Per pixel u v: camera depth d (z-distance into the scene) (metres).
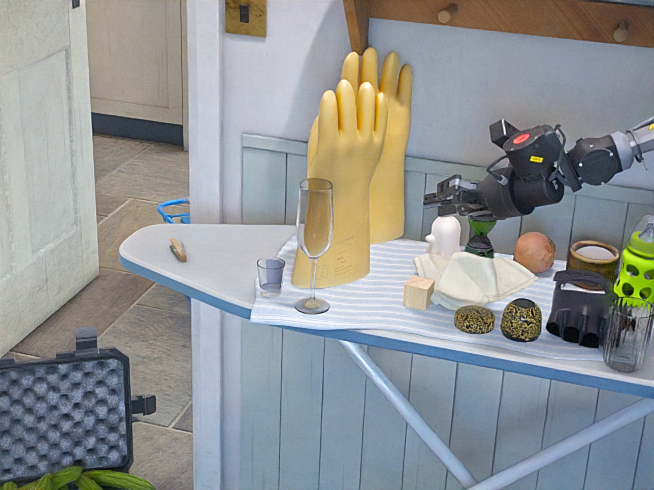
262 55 2.216
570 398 2.293
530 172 1.613
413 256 2.071
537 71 2.063
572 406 2.298
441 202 1.739
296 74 2.209
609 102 2.044
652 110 2.027
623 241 2.131
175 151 5.122
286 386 2.496
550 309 1.899
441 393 2.381
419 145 2.188
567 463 2.353
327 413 2.490
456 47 2.091
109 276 3.946
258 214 2.350
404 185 2.223
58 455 2.634
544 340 1.800
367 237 1.963
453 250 2.044
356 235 1.936
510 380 2.319
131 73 5.062
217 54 2.221
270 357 2.479
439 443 2.112
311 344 2.433
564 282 1.895
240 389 2.545
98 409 2.623
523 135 1.627
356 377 2.431
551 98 2.074
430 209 2.226
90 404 2.604
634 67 2.007
